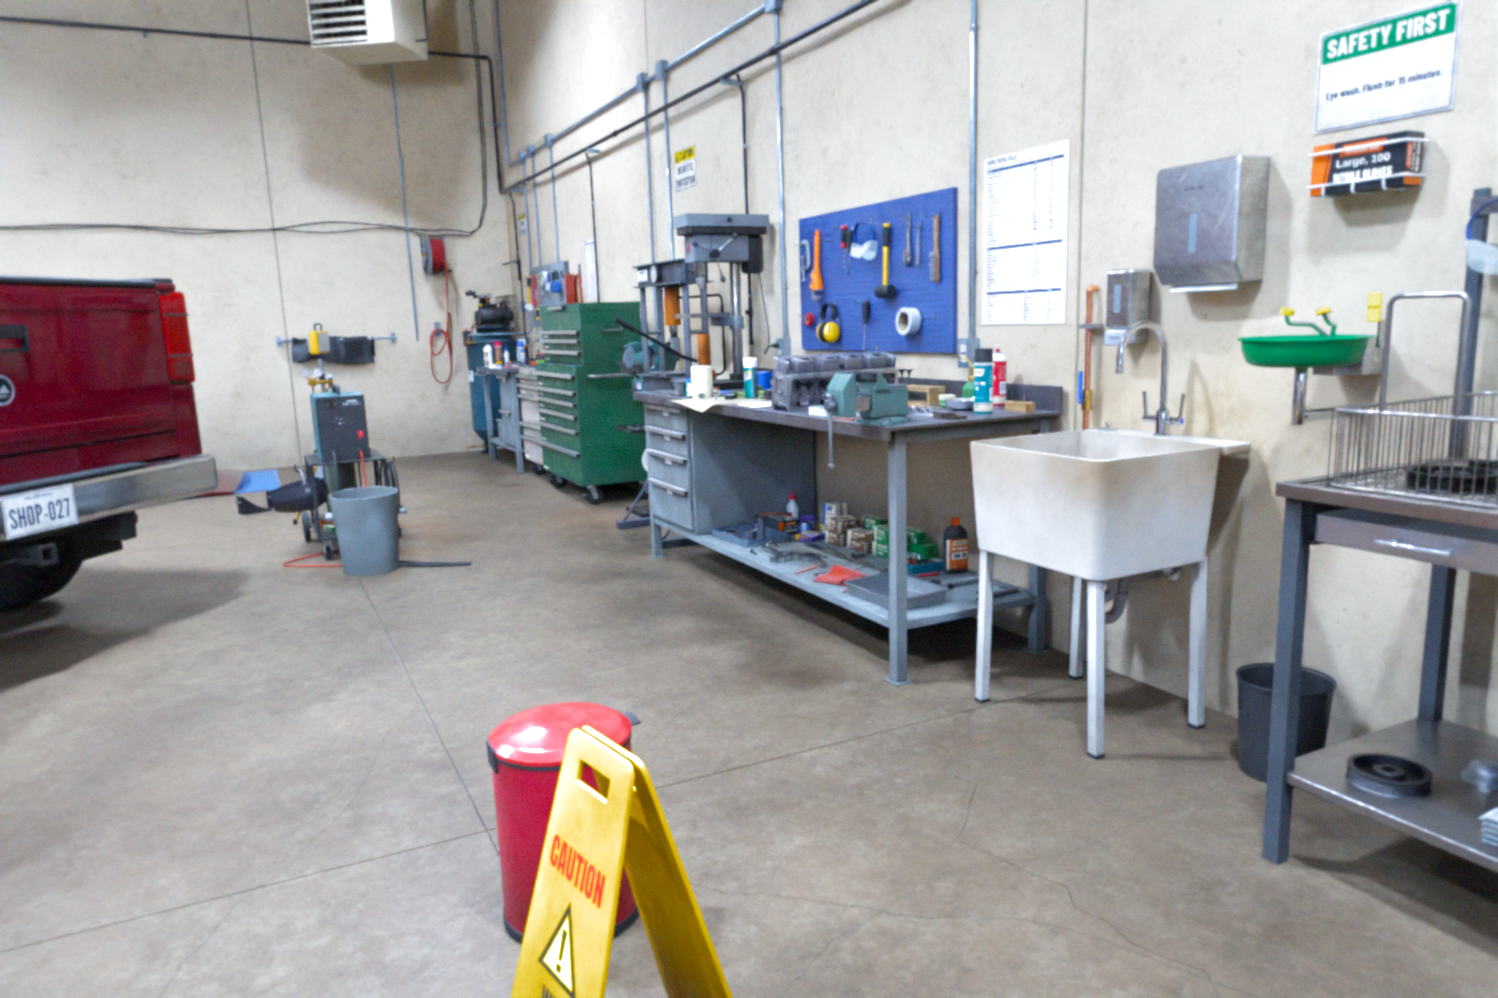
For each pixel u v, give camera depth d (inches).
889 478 133.83
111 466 165.02
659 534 217.12
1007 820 100.21
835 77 185.22
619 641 160.80
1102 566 109.11
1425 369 98.80
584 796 63.25
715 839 98.49
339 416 221.47
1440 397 88.05
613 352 277.37
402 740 124.88
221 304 369.33
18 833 104.54
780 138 204.49
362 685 144.81
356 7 320.23
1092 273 135.47
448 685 143.61
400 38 323.67
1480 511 71.42
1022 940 81.07
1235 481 119.37
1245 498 118.42
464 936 84.17
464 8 391.04
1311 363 95.82
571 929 62.40
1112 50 128.31
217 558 231.19
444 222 399.57
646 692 138.24
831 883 90.16
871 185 178.90
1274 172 110.56
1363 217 102.50
